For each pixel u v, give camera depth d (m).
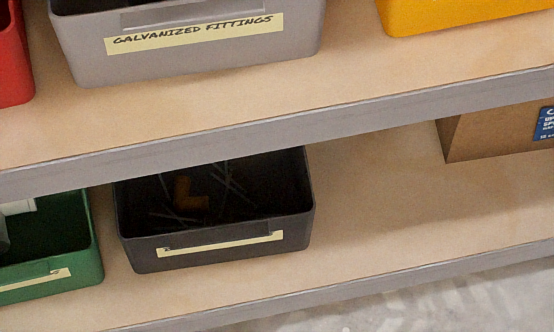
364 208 1.309
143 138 0.898
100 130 0.901
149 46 0.867
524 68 0.923
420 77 0.920
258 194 1.313
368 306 1.386
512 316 1.379
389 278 1.282
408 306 1.386
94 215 1.307
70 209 1.306
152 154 0.910
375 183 1.322
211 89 0.916
